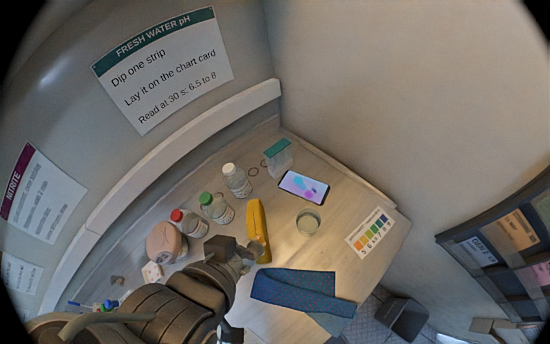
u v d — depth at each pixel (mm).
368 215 377
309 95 393
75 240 173
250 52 330
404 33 128
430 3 64
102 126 179
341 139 416
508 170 87
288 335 240
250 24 270
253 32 292
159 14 133
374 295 871
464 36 61
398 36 139
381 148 324
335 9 170
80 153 155
